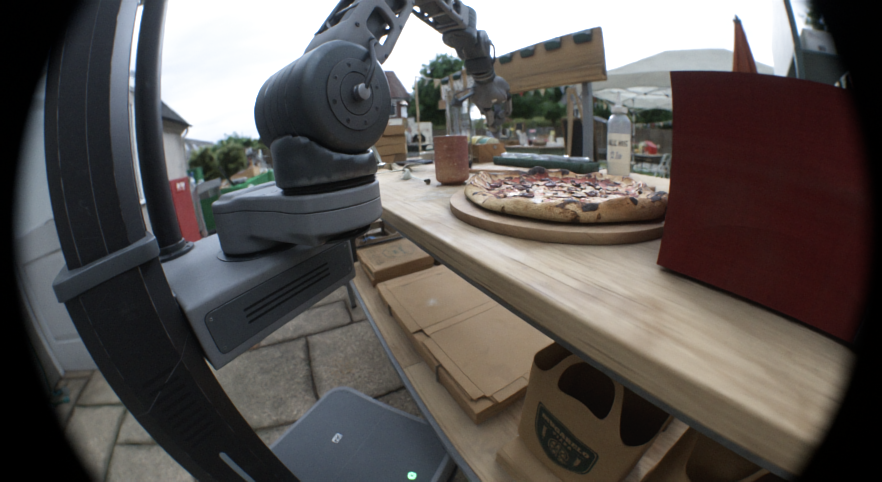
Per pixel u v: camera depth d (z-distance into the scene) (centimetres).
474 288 115.2
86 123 7.7
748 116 8.5
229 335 22.3
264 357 120.1
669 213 14.9
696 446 25.8
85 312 8.0
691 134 12.2
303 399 97.2
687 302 12.1
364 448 57.3
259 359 118.1
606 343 11.5
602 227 22.2
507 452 46.8
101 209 10.3
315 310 166.0
